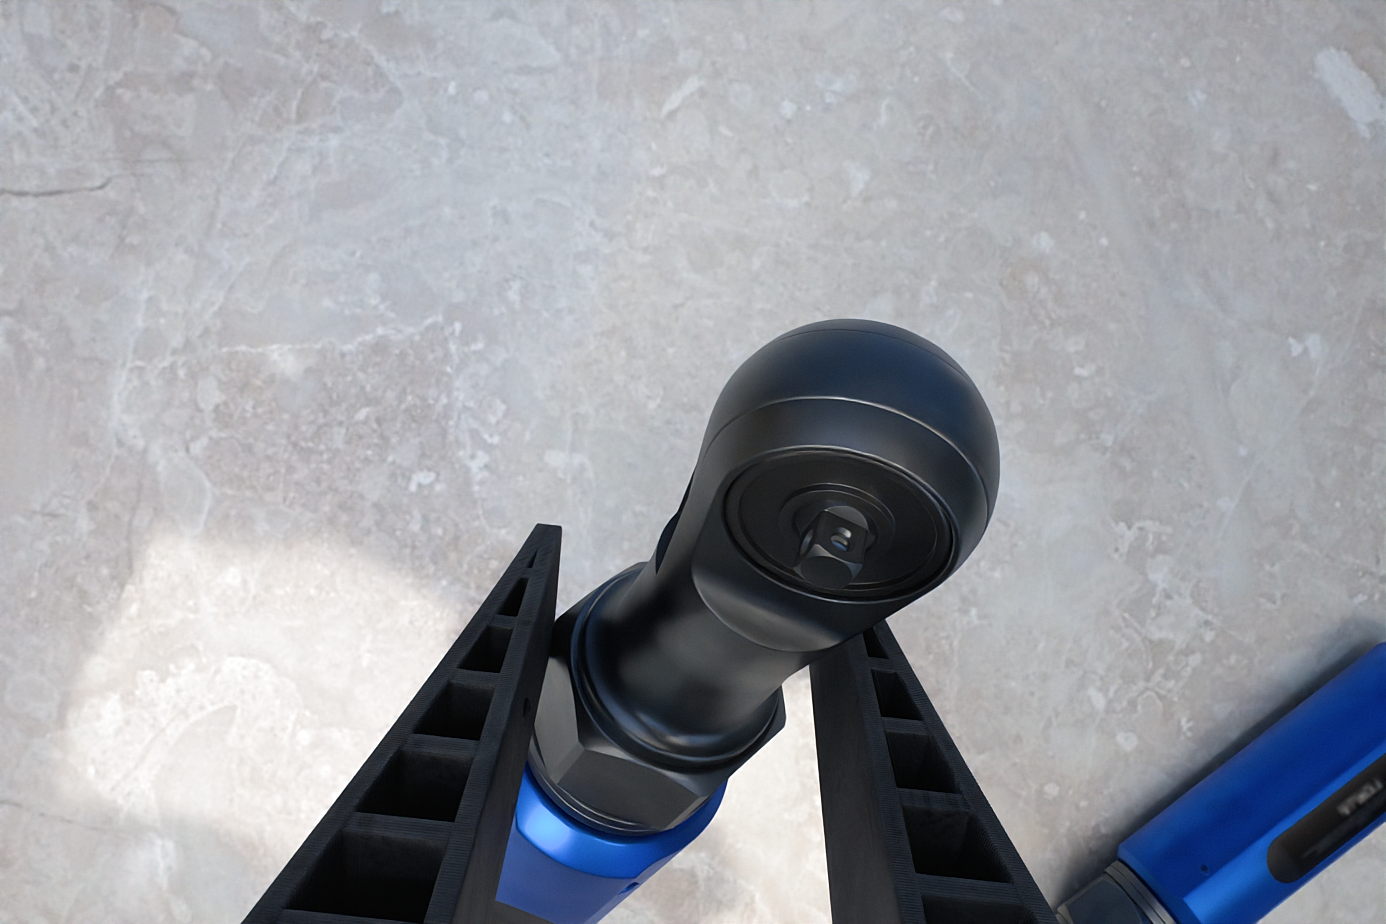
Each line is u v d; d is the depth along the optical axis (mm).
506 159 400
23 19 385
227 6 391
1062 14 414
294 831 401
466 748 132
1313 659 429
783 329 409
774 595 152
